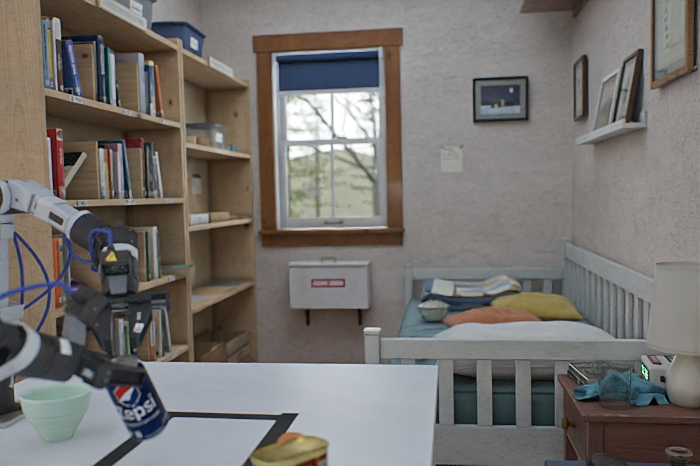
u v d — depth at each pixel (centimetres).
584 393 177.3
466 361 215.0
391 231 407.8
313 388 144.0
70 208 122.5
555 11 380.5
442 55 402.4
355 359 420.6
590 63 343.1
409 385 144.7
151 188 281.5
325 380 150.1
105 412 131.0
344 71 411.7
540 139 398.1
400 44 403.0
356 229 410.5
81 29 264.9
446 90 403.4
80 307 90.4
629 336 259.2
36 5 200.0
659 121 233.8
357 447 109.8
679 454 138.5
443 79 403.2
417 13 402.8
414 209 410.2
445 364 210.0
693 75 201.3
